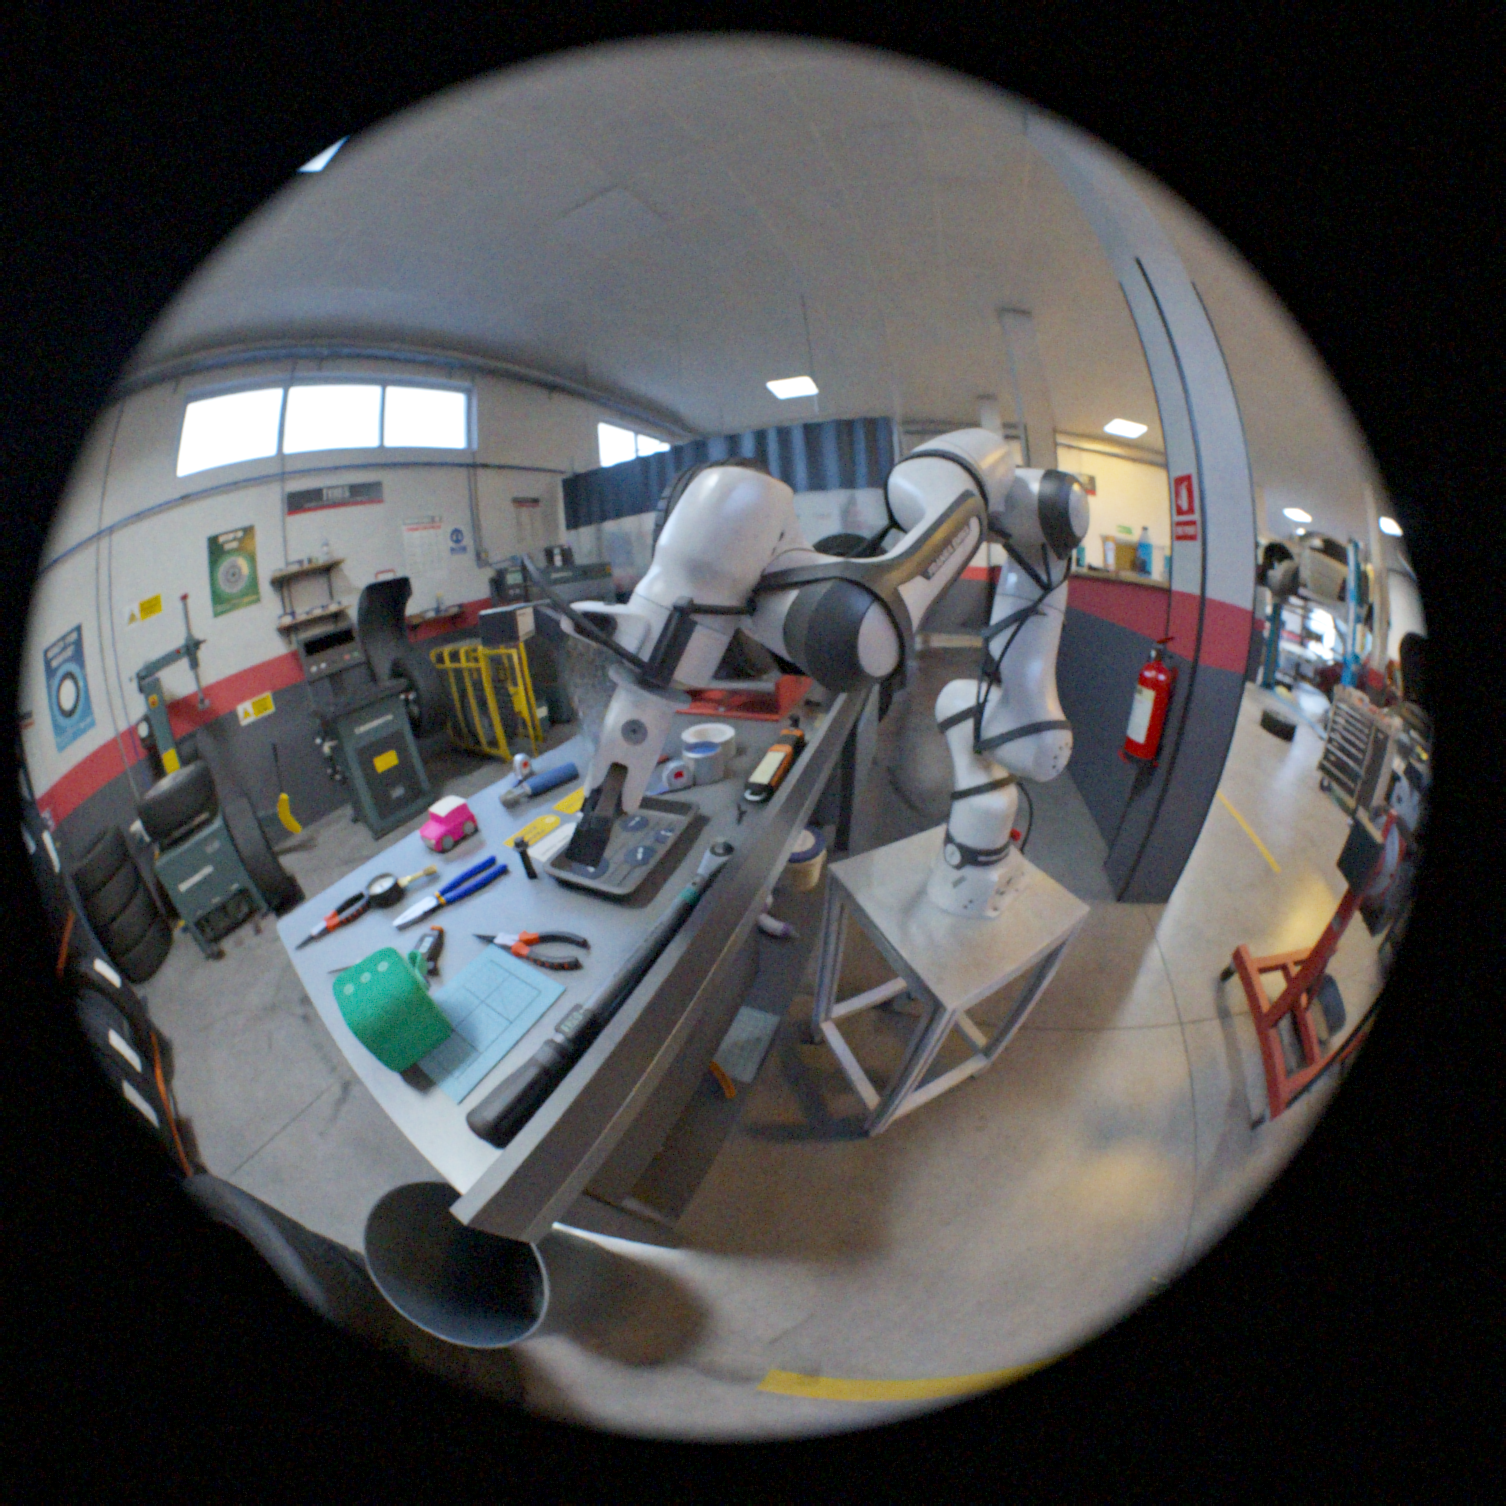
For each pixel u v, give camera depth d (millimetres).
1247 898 926
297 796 2206
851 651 279
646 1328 268
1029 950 549
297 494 1798
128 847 736
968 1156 632
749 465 971
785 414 6042
